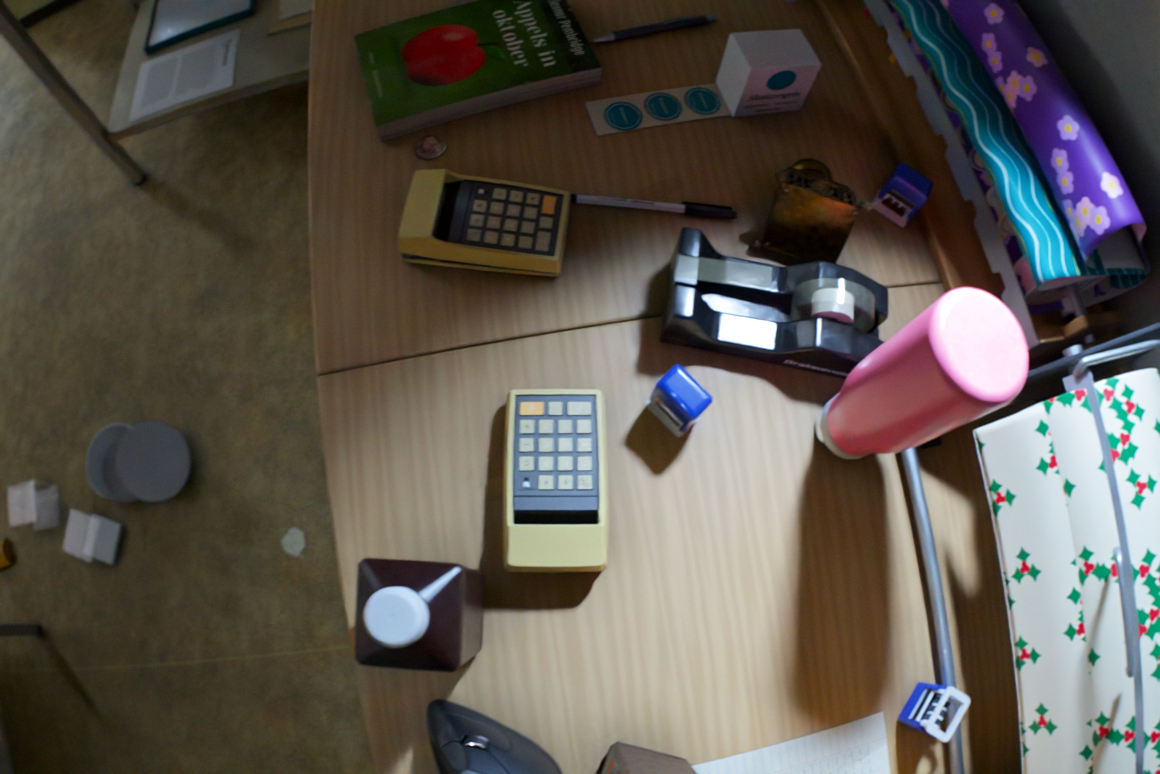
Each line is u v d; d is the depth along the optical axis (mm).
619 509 538
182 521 1416
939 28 468
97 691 1326
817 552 534
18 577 1372
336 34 632
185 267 1540
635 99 614
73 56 1714
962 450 553
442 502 537
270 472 1443
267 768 1312
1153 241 445
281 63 1390
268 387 1481
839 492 544
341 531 531
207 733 1322
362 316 566
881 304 532
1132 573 342
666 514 538
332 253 578
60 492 1420
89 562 1388
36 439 1444
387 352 560
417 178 548
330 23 636
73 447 1443
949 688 456
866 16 615
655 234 585
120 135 1381
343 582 523
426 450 545
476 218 549
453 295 571
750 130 612
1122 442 354
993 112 448
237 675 1352
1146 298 472
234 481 1437
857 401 445
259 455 1450
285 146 1611
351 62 623
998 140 441
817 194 515
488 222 550
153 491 1354
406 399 552
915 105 613
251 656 1362
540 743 501
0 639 1336
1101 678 354
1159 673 322
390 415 550
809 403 558
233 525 1418
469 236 546
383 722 502
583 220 587
